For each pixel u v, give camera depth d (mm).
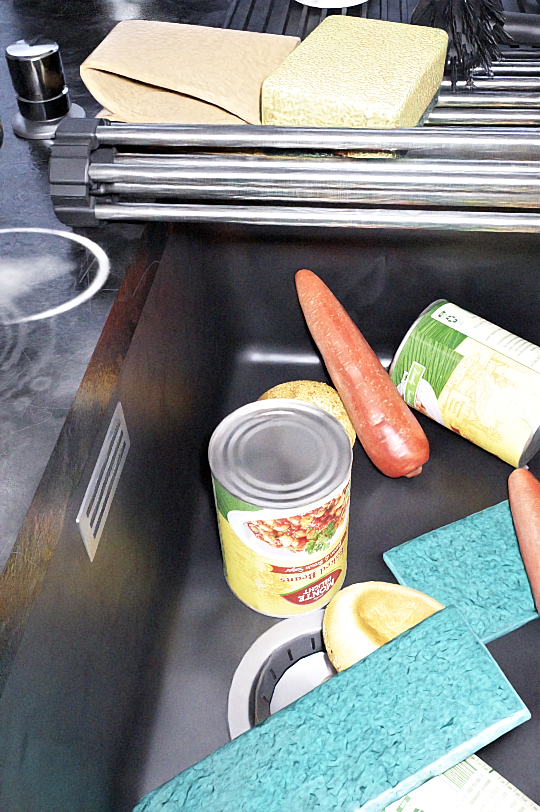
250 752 363
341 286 558
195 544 488
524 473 473
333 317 528
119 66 386
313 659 446
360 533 494
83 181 342
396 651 364
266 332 595
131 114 402
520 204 364
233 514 403
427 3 431
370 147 338
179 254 450
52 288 339
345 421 528
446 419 519
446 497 511
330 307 531
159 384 419
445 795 315
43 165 417
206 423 542
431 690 335
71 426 289
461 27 451
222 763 367
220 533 441
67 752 306
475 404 497
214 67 400
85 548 316
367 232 526
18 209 387
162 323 420
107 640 349
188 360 484
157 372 414
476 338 505
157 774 393
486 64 445
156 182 342
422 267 540
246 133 341
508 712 307
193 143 346
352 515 504
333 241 534
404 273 545
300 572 424
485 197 346
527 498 457
